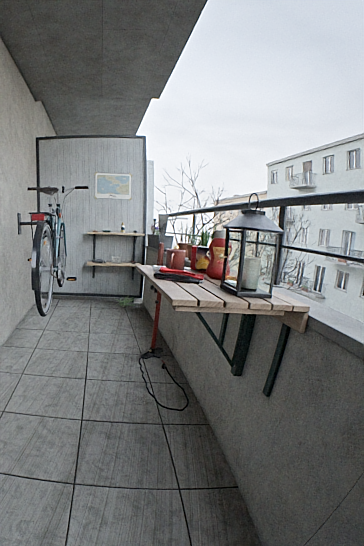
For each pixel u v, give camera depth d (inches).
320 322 20.16
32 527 30.20
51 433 48.47
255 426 30.90
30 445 45.56
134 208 118.91
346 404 15.85
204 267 39.30
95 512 31.92
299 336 24.06
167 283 32.33
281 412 25.71
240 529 25.08
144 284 128.25
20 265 103.91
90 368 71.82
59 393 61.12
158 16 48.14
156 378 64.98
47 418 52.78
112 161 114.46
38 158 120.51
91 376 67.86
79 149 115.80
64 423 51.11
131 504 32.53
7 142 79.35
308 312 22.81
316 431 19.11
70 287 137.14
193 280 32.29
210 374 49.19
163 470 37.70
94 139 112.86
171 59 68.13
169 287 30.12
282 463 23.32
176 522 28.54
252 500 27.07
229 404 39.75
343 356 17.05
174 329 76.90
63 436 47.56
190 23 48.01
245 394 35.09
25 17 53.56
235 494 30.56
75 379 66.75
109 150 112.97
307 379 21.94
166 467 38.20
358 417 14.17
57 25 57.18
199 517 28.51
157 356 75.32
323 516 14.80
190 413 50.58
